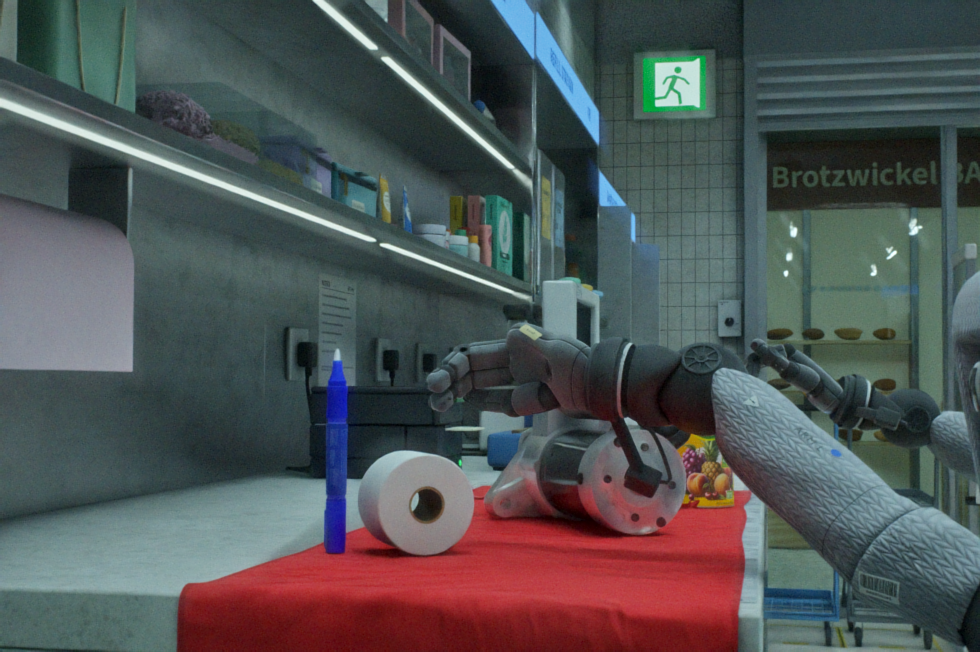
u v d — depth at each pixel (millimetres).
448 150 2839
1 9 1080
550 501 1304
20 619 888
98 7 1238
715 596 855
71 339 1174
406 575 944
